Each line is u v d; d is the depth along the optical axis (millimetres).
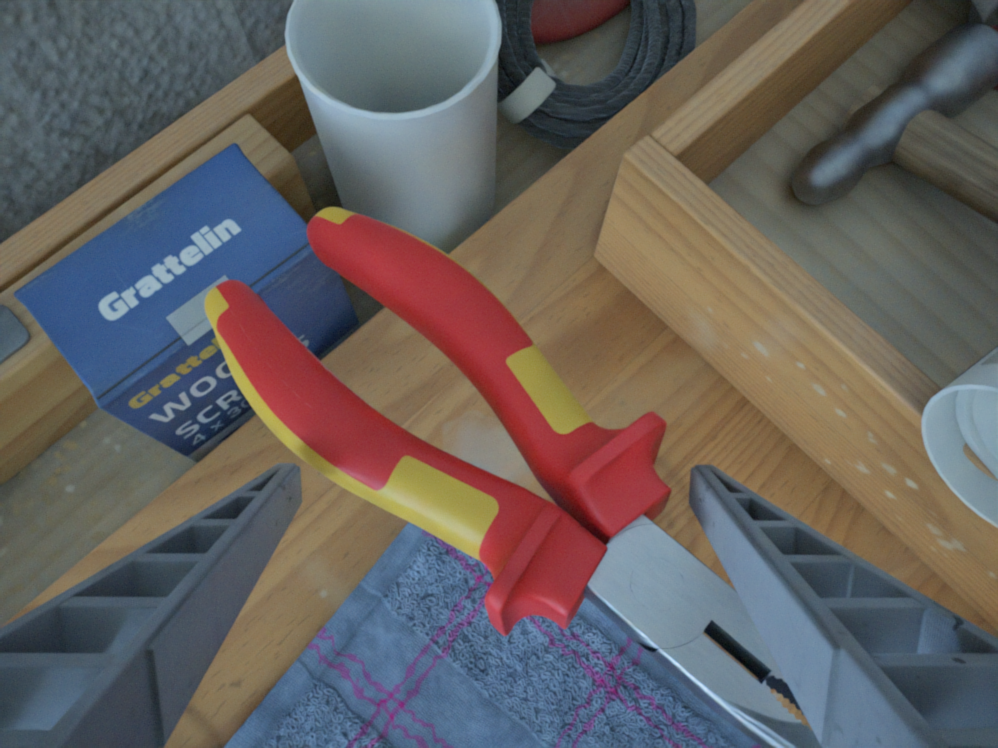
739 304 252
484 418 290
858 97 330
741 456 288
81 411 325
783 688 144
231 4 346
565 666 259
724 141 280
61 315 235
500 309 178
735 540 135
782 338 246
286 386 169
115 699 87
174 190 250
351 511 278
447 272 182
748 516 137
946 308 300
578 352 299
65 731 78
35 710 91
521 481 283
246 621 265
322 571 271
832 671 96
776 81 271
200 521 133
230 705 257
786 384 264
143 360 231
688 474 285
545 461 160
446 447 286
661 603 147
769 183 316
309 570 271
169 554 120
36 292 237
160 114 362
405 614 263
